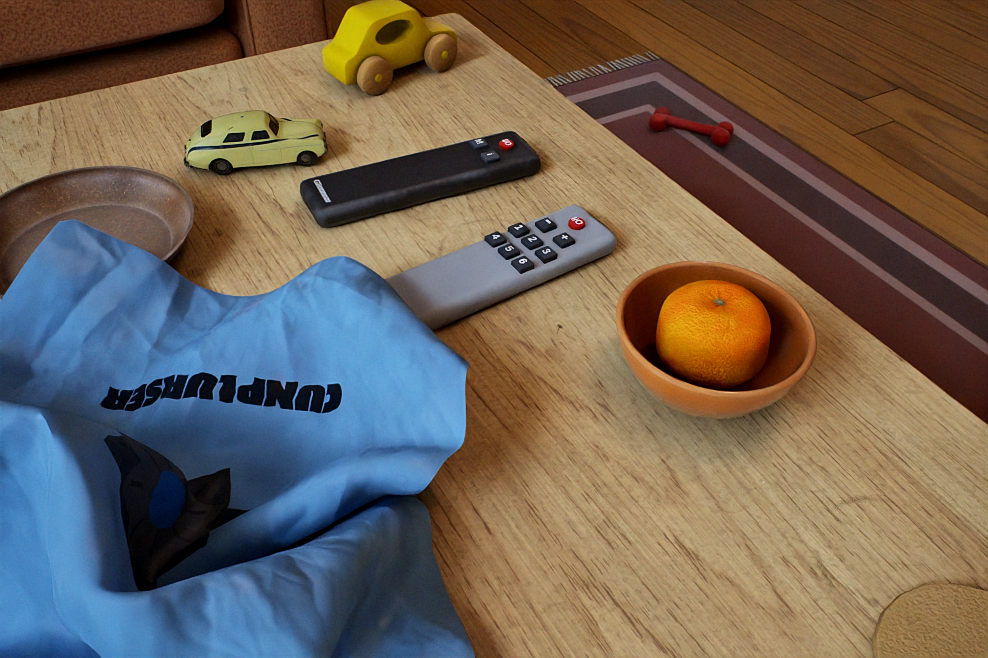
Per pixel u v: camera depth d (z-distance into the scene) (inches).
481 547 16.46
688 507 17.23
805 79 68.03
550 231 22.79
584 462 18.01
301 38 46.27
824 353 20.56
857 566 16.32
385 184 24.25
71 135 27.07
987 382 43.63
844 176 57.43
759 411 19.16
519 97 29.47
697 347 17.63
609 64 69.01
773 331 19.49
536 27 74.08
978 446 18.55
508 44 71.53
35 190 23.52
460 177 24.69
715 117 62.83
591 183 25.69
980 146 61.08
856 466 18.08
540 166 25.80
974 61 71.02
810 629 15.36
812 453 18.31
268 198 24.78
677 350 17.98
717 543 16.63
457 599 15.65
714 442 18.48
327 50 28.90
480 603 15.60
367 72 28.48
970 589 15.75
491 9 76.65
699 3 78.58
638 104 64.02
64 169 25.66
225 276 22.19
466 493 17.37
